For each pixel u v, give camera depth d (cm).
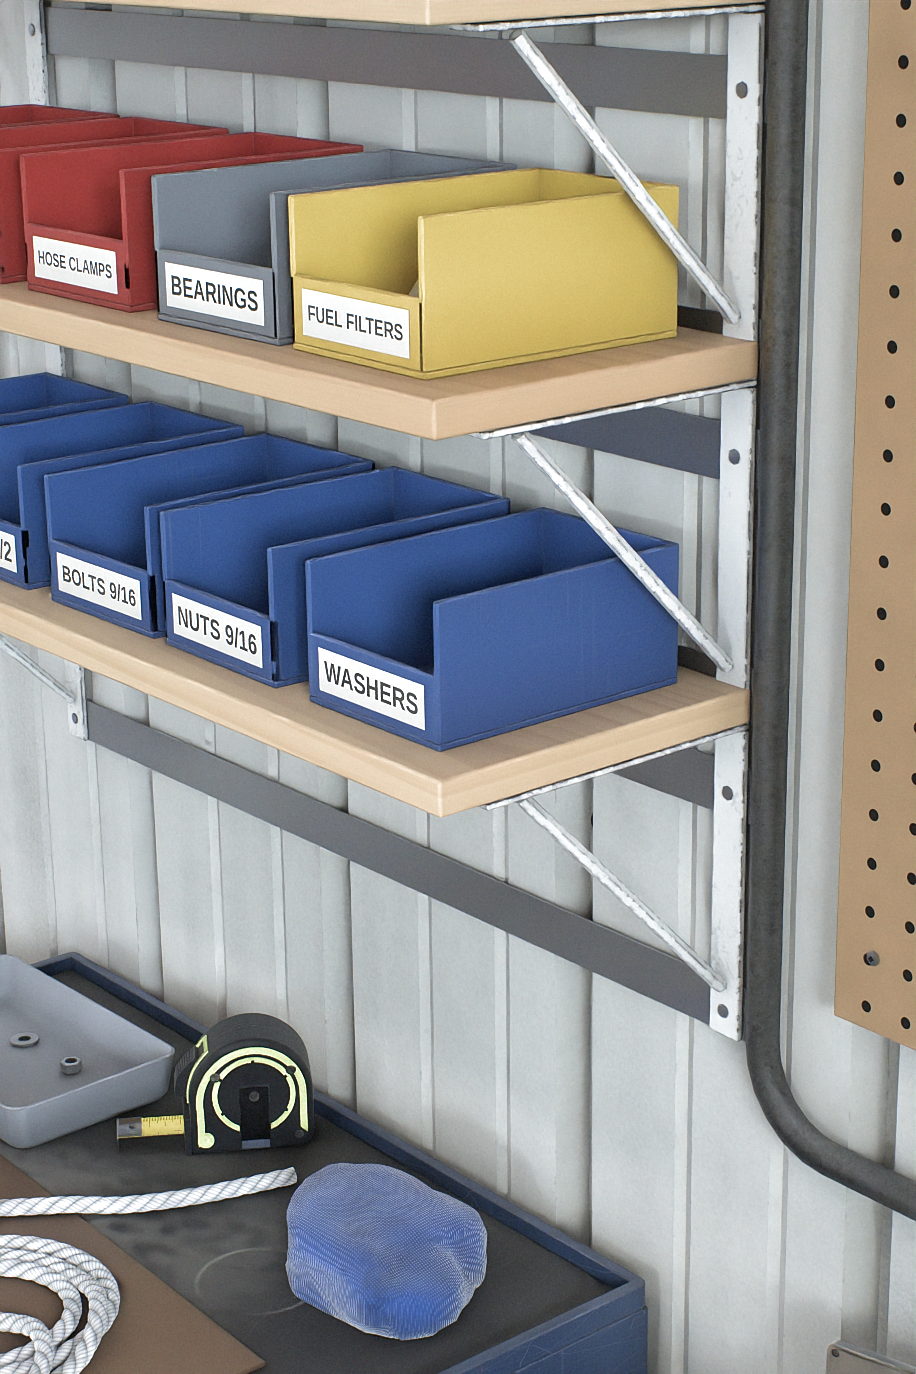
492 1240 154.4
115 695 183.8
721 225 128.1
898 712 122.4
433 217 116.7
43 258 142.5
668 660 132.6
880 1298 138.2
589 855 129.0
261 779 170.4
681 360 123.9
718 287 125.6
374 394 117.7
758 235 125.4
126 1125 166.5
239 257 136.9
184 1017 182.0
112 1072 175.7
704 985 140.4
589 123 117.7
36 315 139.5
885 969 126.6
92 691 186.6
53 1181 162.0
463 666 123.5
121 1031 176.2
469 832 154.7
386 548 132.0
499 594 123.9
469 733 124.8
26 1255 150.9
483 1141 160.3
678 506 134.8
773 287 123.6
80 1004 179.9
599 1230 153.0
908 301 116.7
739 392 128.3
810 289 124.7
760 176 124.5
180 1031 182.1
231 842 175.9
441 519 137.8
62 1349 141.4
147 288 137.3
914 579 119.9
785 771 131.6
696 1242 146.3
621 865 144.4
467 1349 143.3
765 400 125.5
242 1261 152.5
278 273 126.2
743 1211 142.5
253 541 143.0
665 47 128.6
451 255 117.9
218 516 141.1
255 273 127.4
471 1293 148.0
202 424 162.1
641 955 143.9
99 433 164.5
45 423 161.8
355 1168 152.2
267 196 137.2
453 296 118.5
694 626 130.0
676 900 141.4
